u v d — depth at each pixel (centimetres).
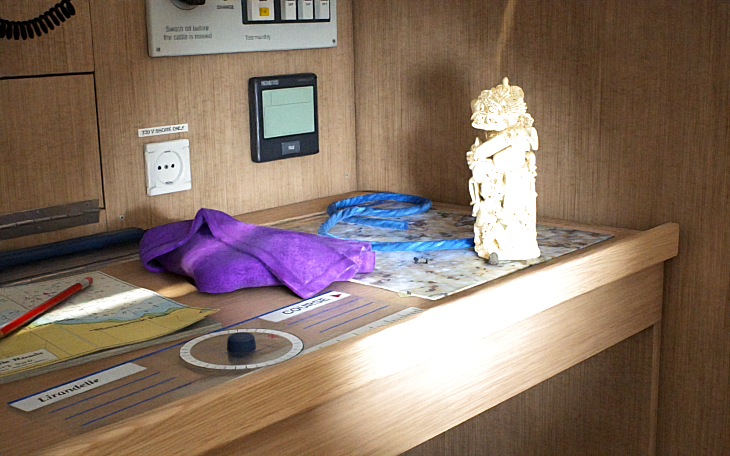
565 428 120.9
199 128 118.6
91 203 108.7
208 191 120.8
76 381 67.7
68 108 105.3
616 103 110.9
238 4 119.2
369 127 137.1
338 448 73.4
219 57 119.4
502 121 97.4
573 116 114.9
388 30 131.8
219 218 95.2
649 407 112.4
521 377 91.0
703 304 108.0
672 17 104.7
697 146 105.3
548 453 123.3
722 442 109.2
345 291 89.4
